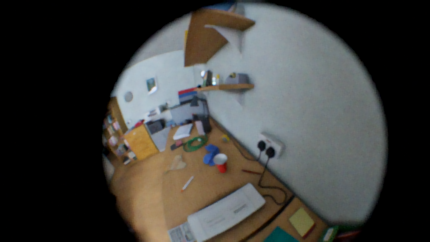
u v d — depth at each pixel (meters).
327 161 0.235
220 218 0.276
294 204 0.367
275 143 0.401
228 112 0.765
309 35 0.088
